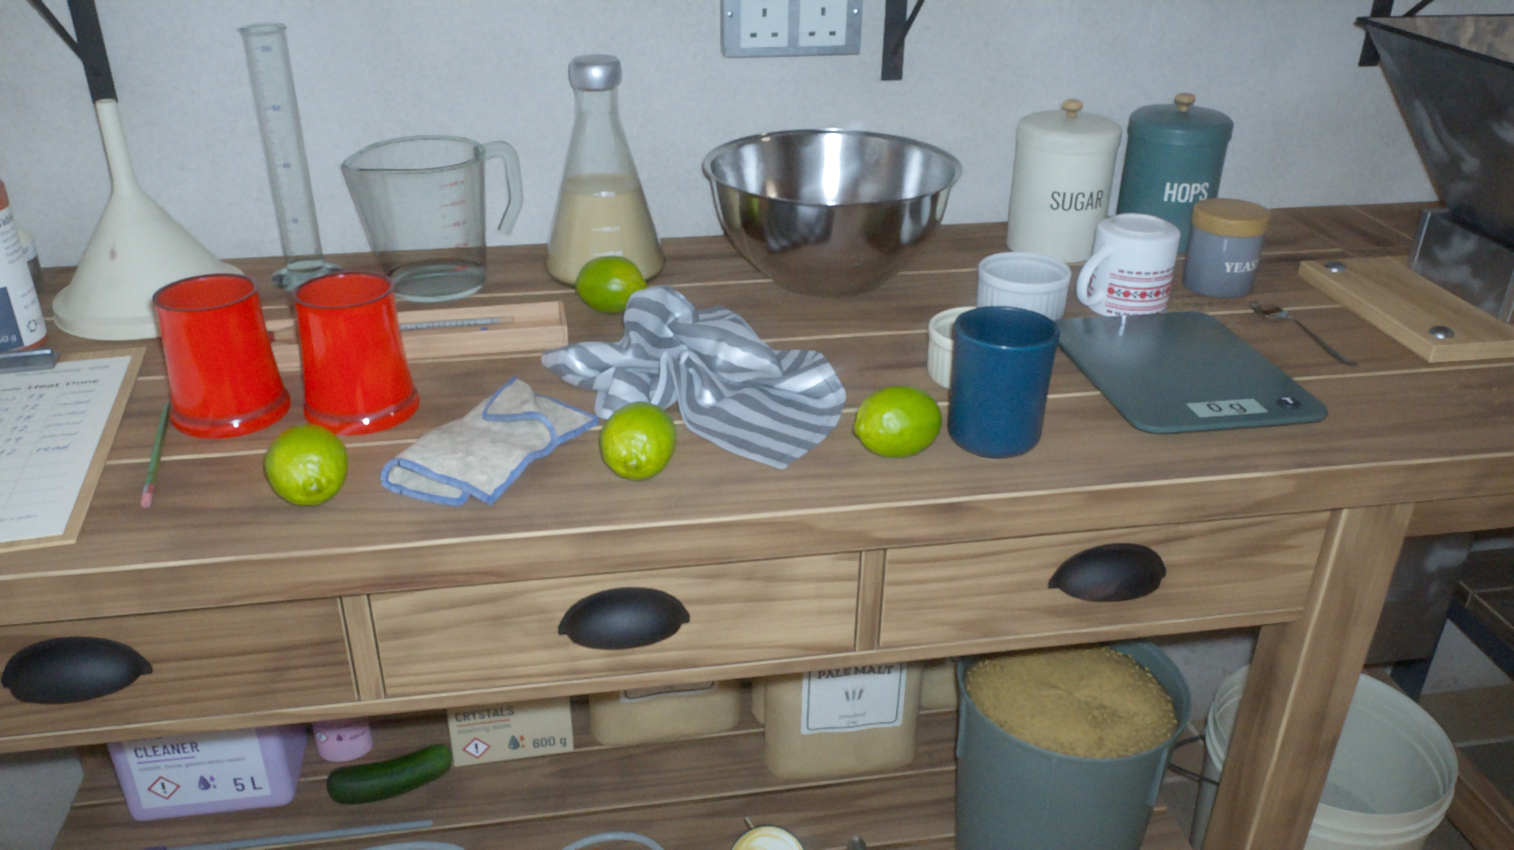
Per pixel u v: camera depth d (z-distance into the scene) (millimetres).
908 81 1365
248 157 1288
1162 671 1324
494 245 1377
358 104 1280
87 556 828
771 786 1514
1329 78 1446
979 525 918
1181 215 1340
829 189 1353
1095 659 1348
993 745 1241
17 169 1256
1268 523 1017
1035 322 943
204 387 953
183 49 1227
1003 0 1339
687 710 1557
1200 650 1863
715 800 1504
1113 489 923
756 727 1607
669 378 1012
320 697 944
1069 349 1093
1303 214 1488
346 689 944
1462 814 1573
